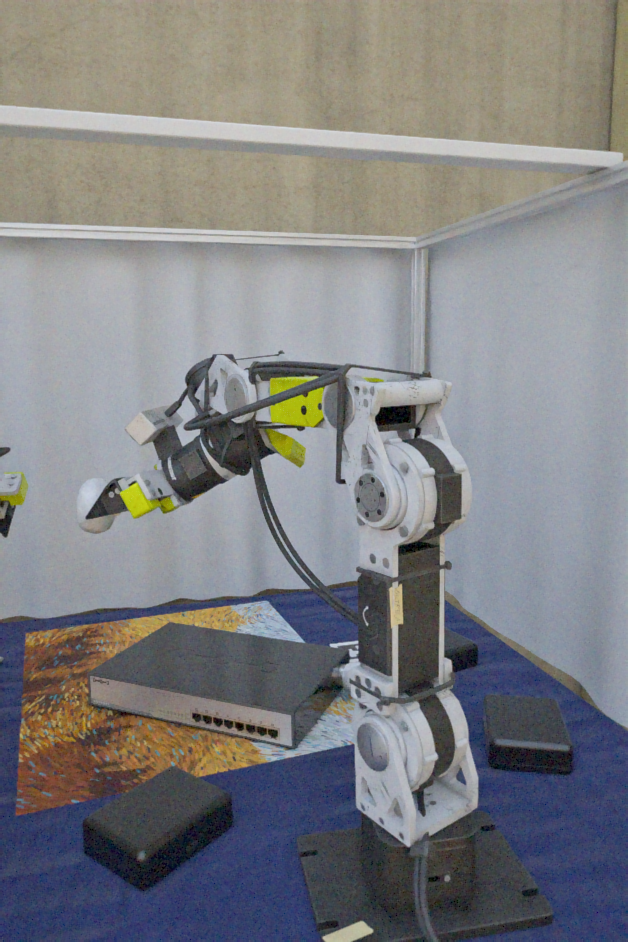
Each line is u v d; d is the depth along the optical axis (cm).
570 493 94.3
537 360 98.4
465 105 144.0
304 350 126.8
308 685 85.0
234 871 61.3
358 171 138.6
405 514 52.2
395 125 139.7
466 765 58.3
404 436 60.0
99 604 124.5
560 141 152.5
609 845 64.0
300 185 135.2
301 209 135.9
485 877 59.0
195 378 75.8
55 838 65.7
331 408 55.8
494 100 146.0
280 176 133.7
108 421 119.8
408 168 141.9
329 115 135.1
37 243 112.6
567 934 54.4
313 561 133.1
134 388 119.5
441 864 55.4
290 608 123.6
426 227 145.0
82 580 122.4
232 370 66.9
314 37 132.1
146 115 124.4
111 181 124.1
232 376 67.0
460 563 124.6
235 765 76.9
